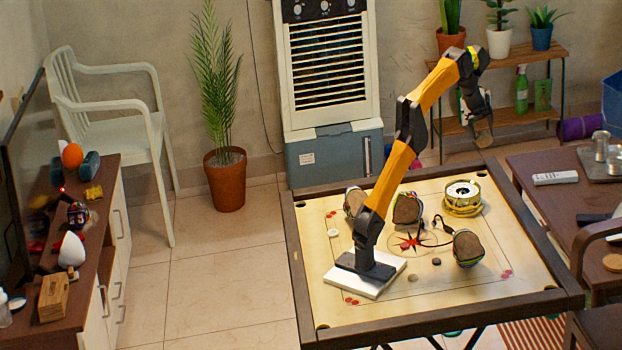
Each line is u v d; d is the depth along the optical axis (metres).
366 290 2.523
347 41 4.499
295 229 2.856
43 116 3.460
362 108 4.487
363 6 4.305
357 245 2.589
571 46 4.932
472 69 2.656
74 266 3.238
